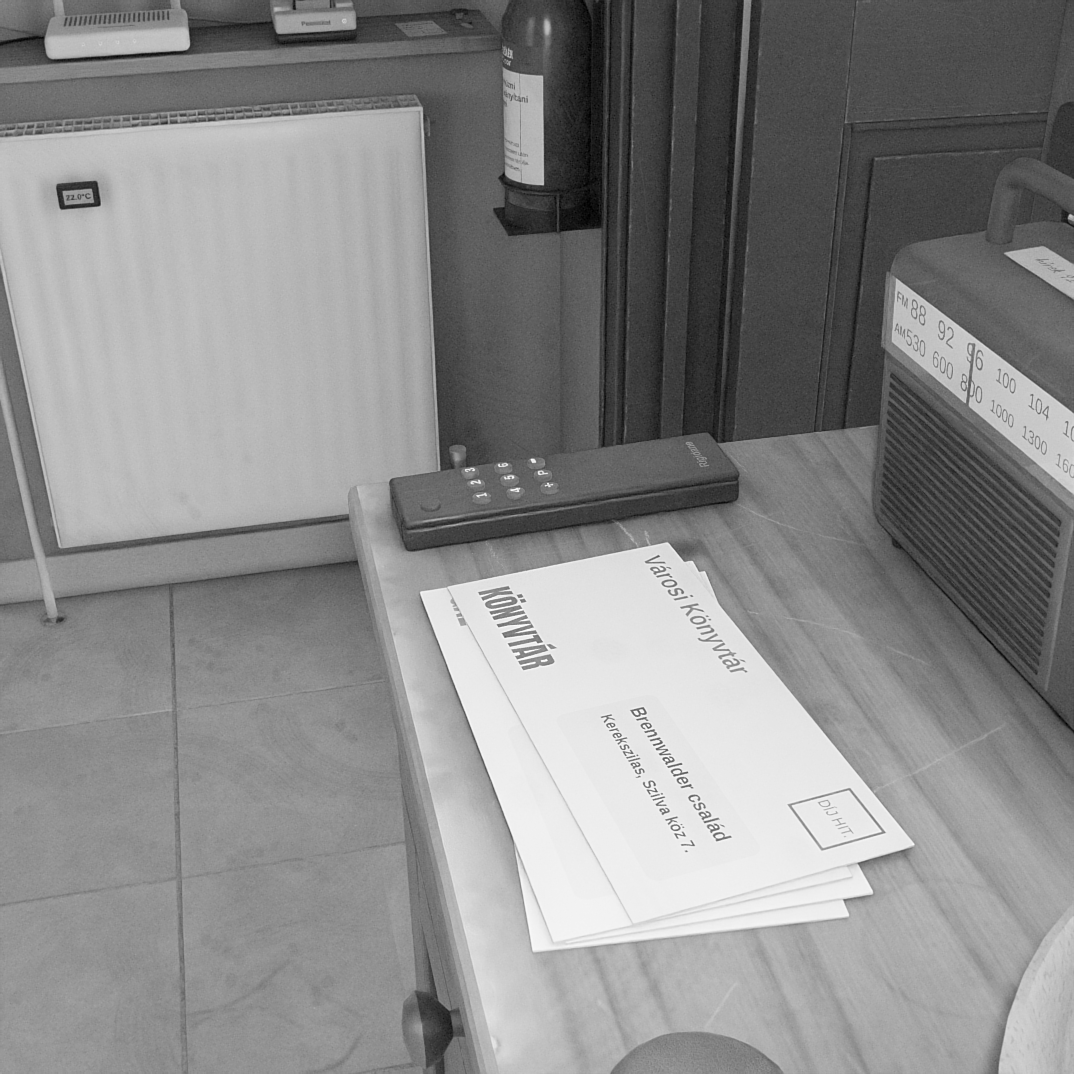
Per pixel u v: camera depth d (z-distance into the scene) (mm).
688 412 1952
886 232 1818
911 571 696
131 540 2283
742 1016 475
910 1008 476
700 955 497
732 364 1893
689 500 739
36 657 2163
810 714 606
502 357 2263
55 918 1725
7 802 1896
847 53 1684
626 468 743
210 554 2313
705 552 711
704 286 1862
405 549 716
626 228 1807
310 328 2062
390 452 2192
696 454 753
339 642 2190
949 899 517
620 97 1723
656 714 599
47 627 2228
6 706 2065
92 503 2122
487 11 1991
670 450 758
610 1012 476
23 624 2235
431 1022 593
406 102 1959
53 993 1629
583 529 730
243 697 2080
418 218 2012
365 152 1950
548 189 1857
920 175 1786
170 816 1873
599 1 1792
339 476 2190
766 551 712
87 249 1936
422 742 592
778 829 541
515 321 2236
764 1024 472
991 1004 477
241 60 1809
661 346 1892
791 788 560
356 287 2047
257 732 2014
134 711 2054
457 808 559
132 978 1647
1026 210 1837
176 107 1966
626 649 637
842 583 687
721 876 521
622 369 1906
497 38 1864
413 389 2146
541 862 530
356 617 2245
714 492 740
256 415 2109
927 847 539
